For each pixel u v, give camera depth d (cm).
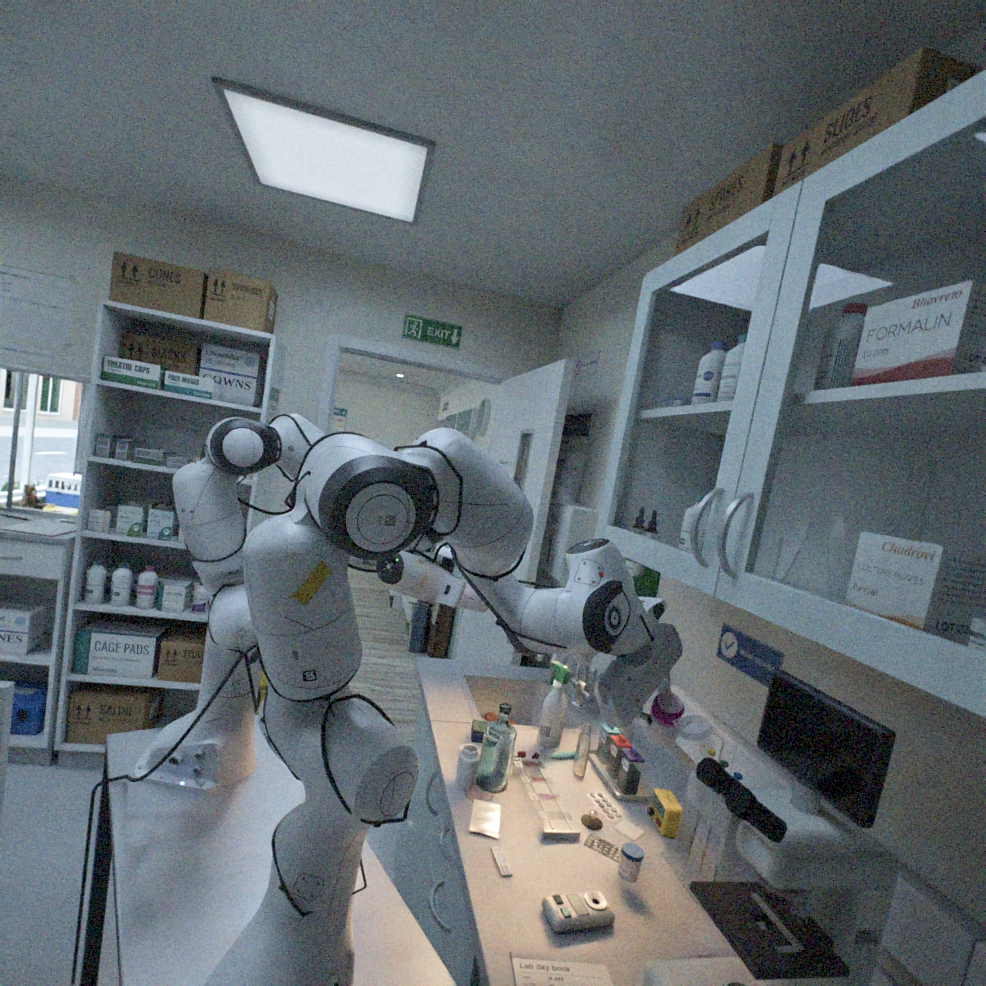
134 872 84.8
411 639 450.5
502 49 116.6
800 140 95.0
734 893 77.9
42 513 261.1
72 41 138.9
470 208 193.1
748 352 90.9
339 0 111.1
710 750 108.9
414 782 62.9
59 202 241.8
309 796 63.1
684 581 98.9
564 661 199.8
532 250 220.6
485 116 140.2
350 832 62.8
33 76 157.7
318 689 60.0
